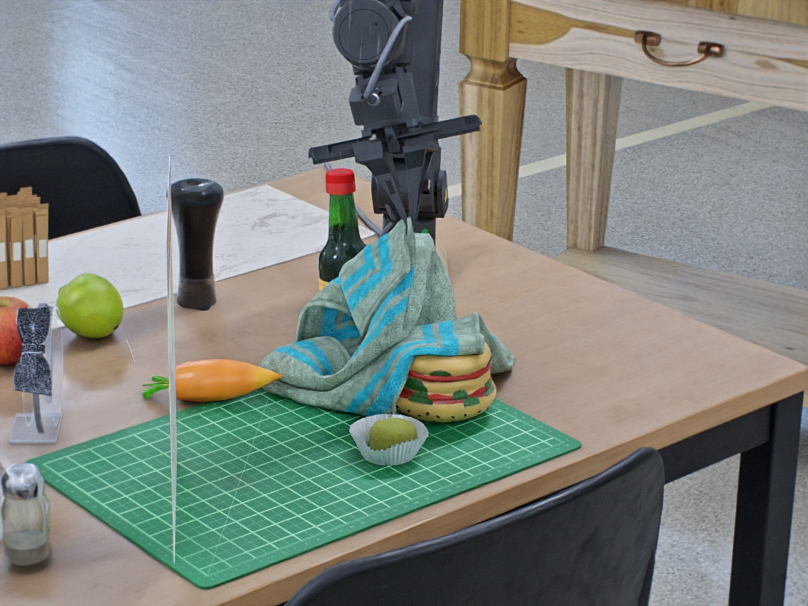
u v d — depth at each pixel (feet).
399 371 7.256
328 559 6.582
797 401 7.883
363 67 7.316
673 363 7.869
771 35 11.603
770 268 15.188
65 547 6.621
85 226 9.493
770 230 15.835
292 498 6.899
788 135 17.728
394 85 7.179
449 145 17.393
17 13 20.563
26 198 8.406
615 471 6.698
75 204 9.455
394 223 8.430
